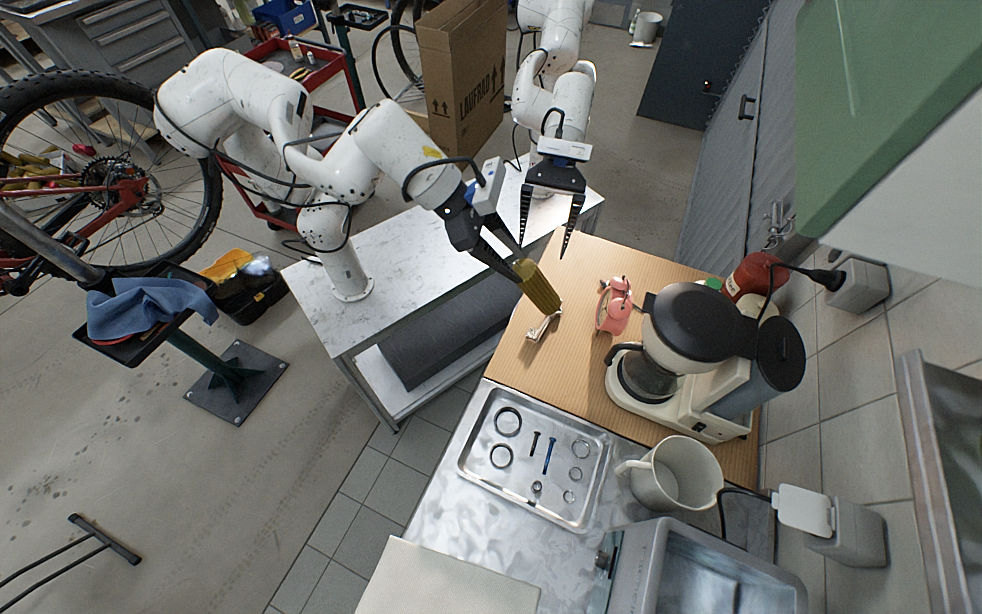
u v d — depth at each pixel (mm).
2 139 1056
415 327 1690
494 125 2913
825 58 411
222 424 1688
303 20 3361
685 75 2763
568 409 834
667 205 2525
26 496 1519
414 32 2449
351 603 1350
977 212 264
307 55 1944
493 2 2211
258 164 751
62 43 2049
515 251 659
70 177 1273
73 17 2061
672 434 808
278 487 1552
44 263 1178
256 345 1906
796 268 673
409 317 1106
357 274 1057
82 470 1575
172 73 2550
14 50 2284
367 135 449
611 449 755
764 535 662
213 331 1946
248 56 1860
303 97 558
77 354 1863
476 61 2287
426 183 496
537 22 810
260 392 1762
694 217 2231
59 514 1487
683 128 3026
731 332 607
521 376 875
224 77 536
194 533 1459
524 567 675
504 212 1325
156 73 2470
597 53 3717
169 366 1836
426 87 2217
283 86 530
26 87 1059
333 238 906
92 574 1384
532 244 1269
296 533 1464
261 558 1419
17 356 1853
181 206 2446
